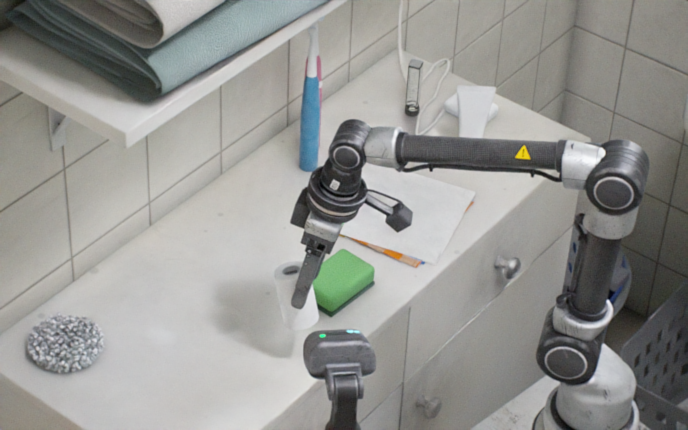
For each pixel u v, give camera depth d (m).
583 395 2.061
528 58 3.181
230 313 2.266
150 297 2.283
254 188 2.466
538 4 3.115
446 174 2.507
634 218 1.916
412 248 2.372
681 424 3.311
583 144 1.896
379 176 2.491
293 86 2.547
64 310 2.258
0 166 2.076
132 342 2.217
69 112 1.879
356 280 2.276
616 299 3.248
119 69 1.882
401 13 2.585
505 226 2.472
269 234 2.390
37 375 2.166
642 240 3.452
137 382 2.163
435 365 2.483
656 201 3.378
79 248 2.282
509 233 2.495
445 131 2.586
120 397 2.143
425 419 2.541
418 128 2.589
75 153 2.185
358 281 2.278
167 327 2.241
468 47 2.960
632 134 3.331
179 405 2.136
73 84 1.896
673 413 3.006
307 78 2.403
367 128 1.969
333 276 2.278
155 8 1.755
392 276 2.333
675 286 3.458
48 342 2.186
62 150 2.161
